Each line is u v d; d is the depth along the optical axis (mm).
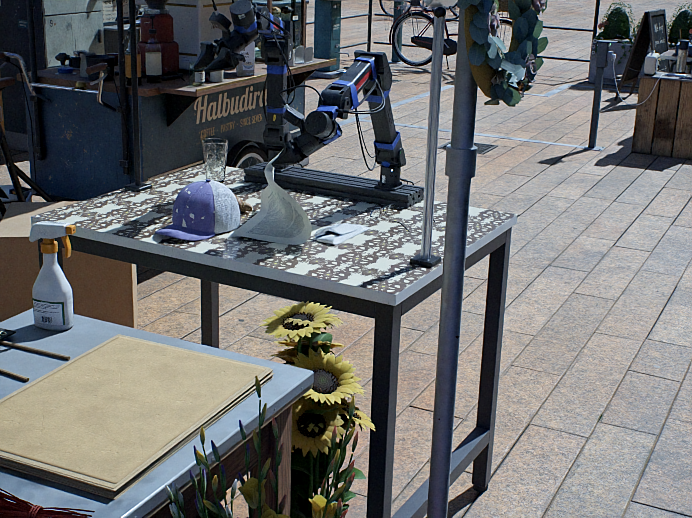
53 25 7234
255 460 1883
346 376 2155
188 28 5163
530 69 1729
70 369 1869
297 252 2565
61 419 1684
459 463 2944
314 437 2129
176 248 2570
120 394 1779
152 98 4885
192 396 1780
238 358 1985
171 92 4817
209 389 1809
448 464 1942
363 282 2367
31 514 1418
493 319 3038
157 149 4989
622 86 11740
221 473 1465
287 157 2661
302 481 2266
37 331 2081
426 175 2446
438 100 2394
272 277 2450
